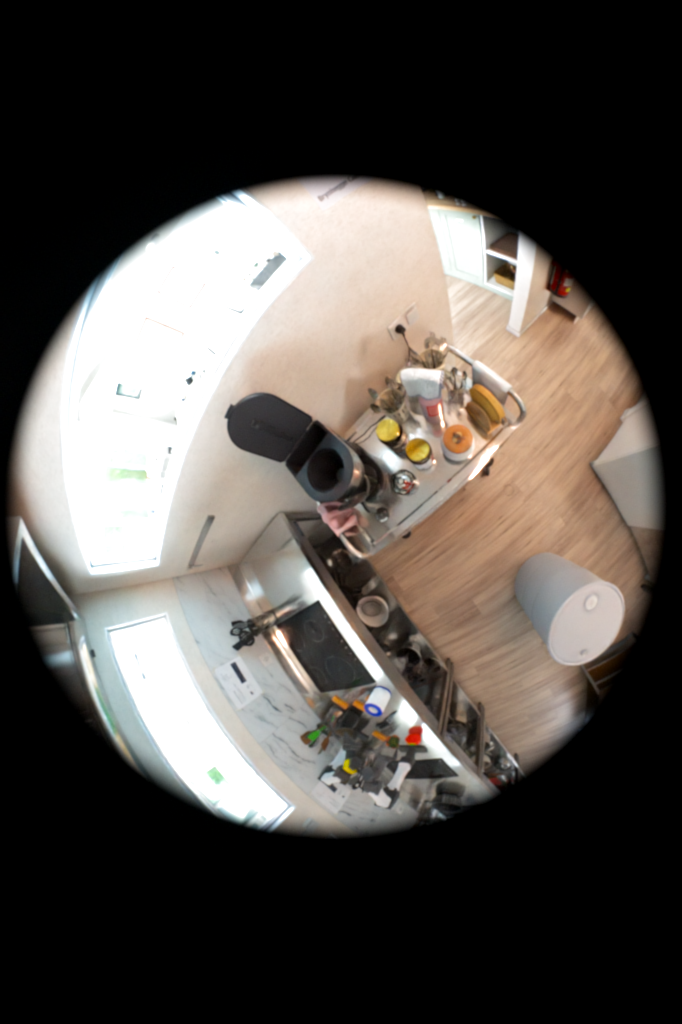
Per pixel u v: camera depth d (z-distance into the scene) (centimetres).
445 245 83.0
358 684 93.2
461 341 130.1
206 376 46.2
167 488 64.6
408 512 77.7
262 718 80.1
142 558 80.9
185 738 122.8
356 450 79.3
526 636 105.0
